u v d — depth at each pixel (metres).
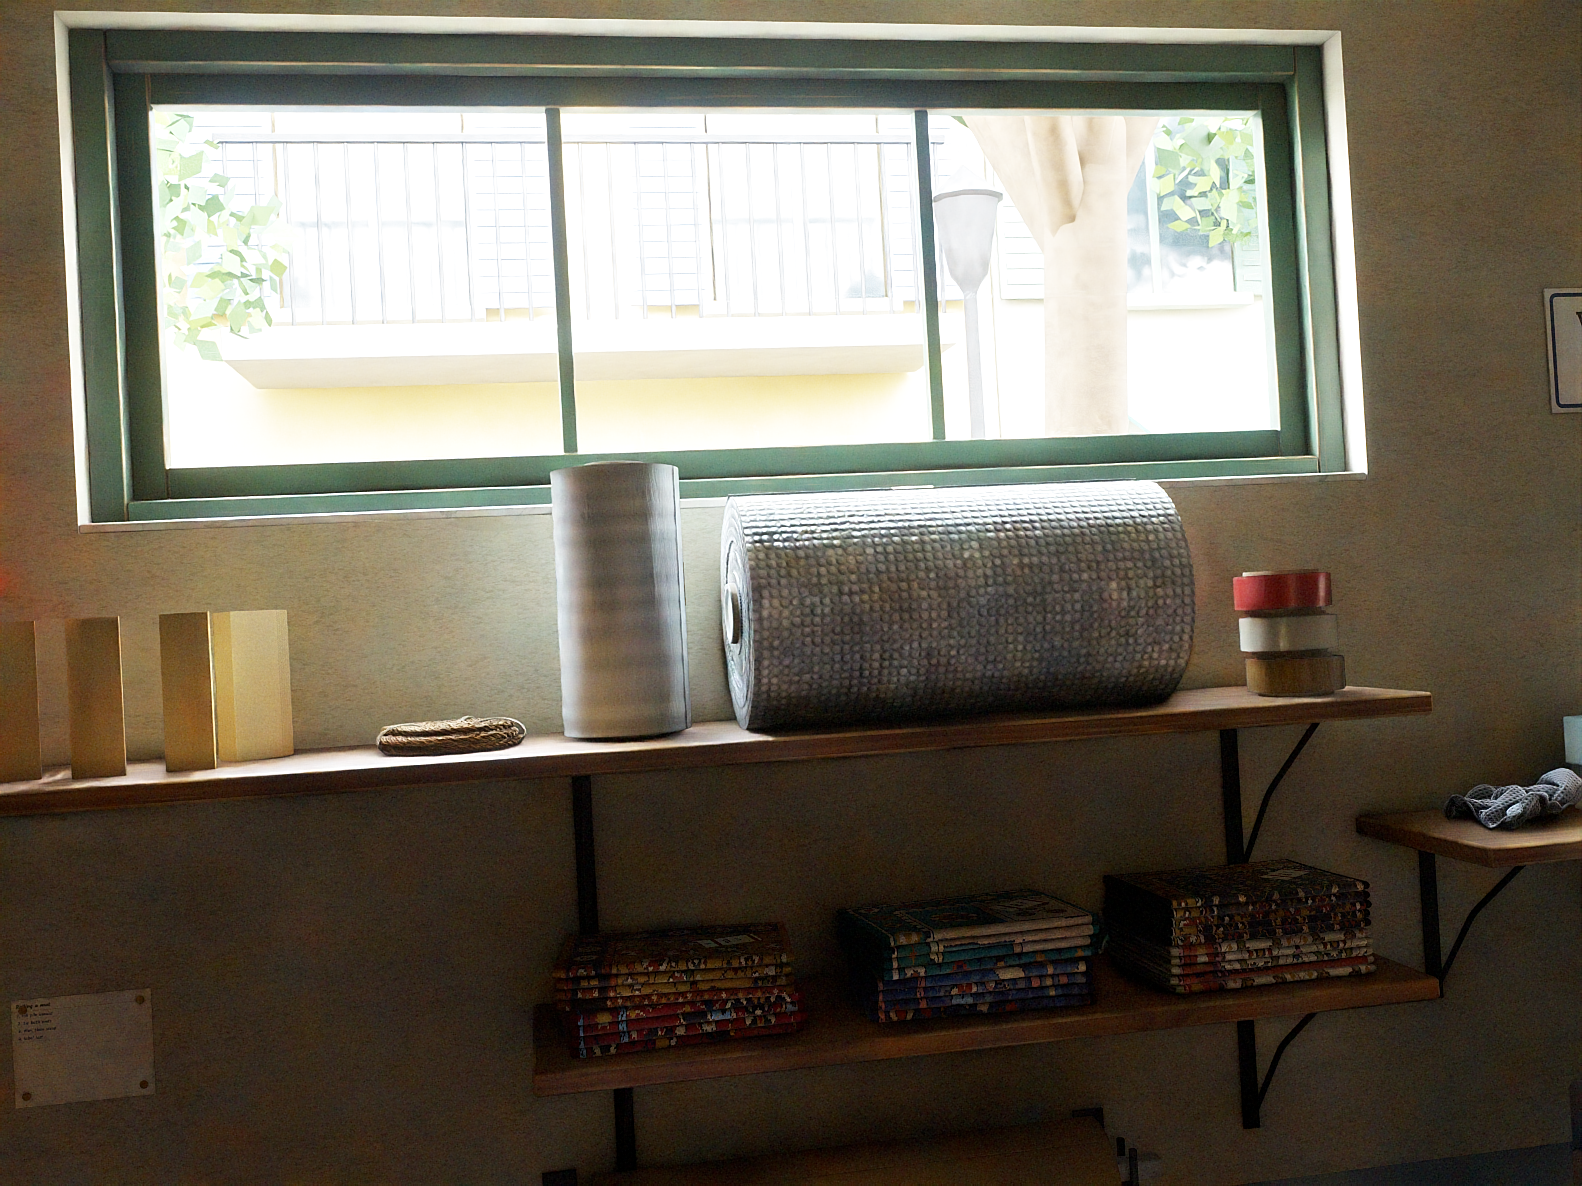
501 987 1.732
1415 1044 1.931
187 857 1.676
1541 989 1.964
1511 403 1.977
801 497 1.608
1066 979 1.595
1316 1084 1.906
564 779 1.750
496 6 1.758
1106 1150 1.671
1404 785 1.937
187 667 1.487
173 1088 1.667
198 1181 1.669
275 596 1.699
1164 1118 1.869
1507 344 1.978
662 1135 1.760
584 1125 1.745
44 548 1.657
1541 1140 1.959
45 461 1.660
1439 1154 1.933
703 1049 1.515
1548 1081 1.963
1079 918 1.615
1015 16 1.870
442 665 1.729
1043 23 1.876
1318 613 1.665
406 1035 1.712
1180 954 1.619
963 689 1.587
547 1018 1.668
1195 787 1.887
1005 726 1.534
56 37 1.679
